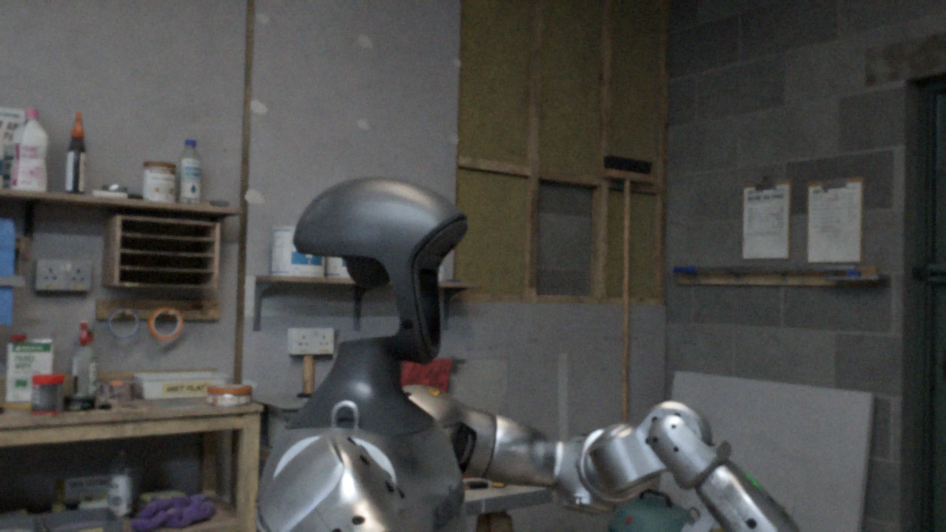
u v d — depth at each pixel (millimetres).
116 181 2470
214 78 2647
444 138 3076
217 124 2652
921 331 2961
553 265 3501
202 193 2622
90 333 2360
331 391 646
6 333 2297
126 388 2305
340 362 657
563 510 3417
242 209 2677
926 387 2959
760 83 3442
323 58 2787
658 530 2977
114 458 2315
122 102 2481
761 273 3377
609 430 707
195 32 2612
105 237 2421
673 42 3829
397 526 483
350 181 660
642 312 3705
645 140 3764
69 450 2390
